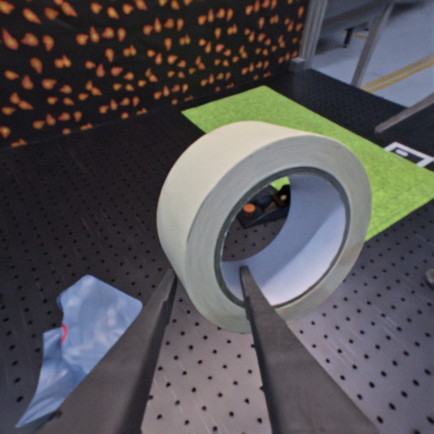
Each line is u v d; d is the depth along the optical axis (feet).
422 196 2.293
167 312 0.469
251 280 0.514
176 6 2.751
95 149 2.701
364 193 0.567
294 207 0.709
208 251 0.476
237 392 1.406
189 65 3.121
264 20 3.319
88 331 1.404
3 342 1.569
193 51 3.061
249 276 0.531
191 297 0.497
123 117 3.049
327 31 4.610
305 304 0.624
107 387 0.298
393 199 2.271
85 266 1.863
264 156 0.451
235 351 1.525
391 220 2.126
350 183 0.543
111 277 1.811
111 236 2.025
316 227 0.650
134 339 0.369
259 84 3.636
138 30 2.685
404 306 1.706
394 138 0.539
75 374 1.364
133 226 2.087
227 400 1.385
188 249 0.459
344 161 0.517
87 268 1.866
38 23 2.342
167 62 2.977
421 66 10.533
